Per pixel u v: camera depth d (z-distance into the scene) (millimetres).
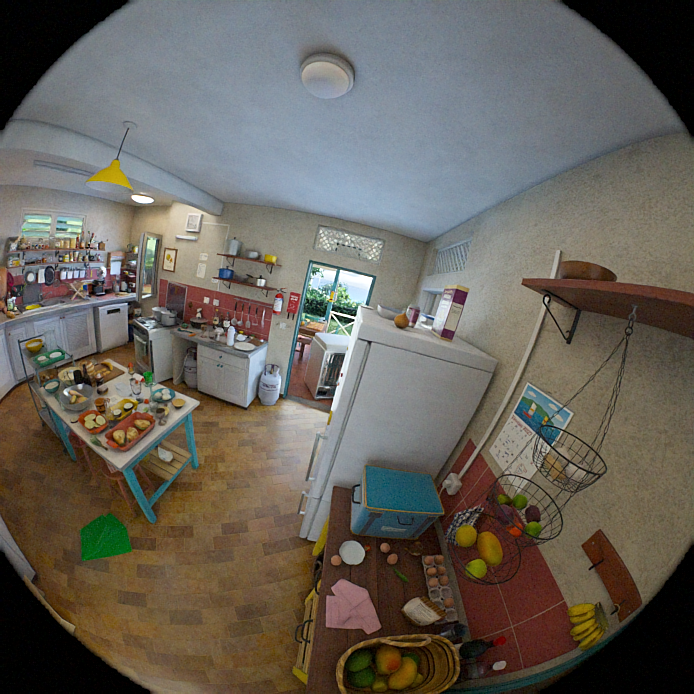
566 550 262
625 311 281
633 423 246
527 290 768
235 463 1825
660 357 203
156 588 554
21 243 819
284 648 496
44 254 1326
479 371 852
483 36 166
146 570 626
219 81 463
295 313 2783
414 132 709
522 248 821
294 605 799
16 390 882
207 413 2346
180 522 1079
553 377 561
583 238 473
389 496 766
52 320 1497
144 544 783
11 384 806
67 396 815
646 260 242
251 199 2230
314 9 179
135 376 1426
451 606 433
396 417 930
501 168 720
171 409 1280
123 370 1421
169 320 2454
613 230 344
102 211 2132
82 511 666
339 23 233
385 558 675
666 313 150
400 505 729
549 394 554
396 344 842
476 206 1187
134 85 312
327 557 647
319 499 1142
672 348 169
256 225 2542
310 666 218
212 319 2907
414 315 1041
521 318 785
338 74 422
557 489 400
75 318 1904
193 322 2582
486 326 1042
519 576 337
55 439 949
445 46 250
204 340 2386
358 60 381
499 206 1035
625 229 298
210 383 2568
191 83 435
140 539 797
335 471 1040
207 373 2525
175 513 1126
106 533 659
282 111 700
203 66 356
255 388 2844
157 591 539
